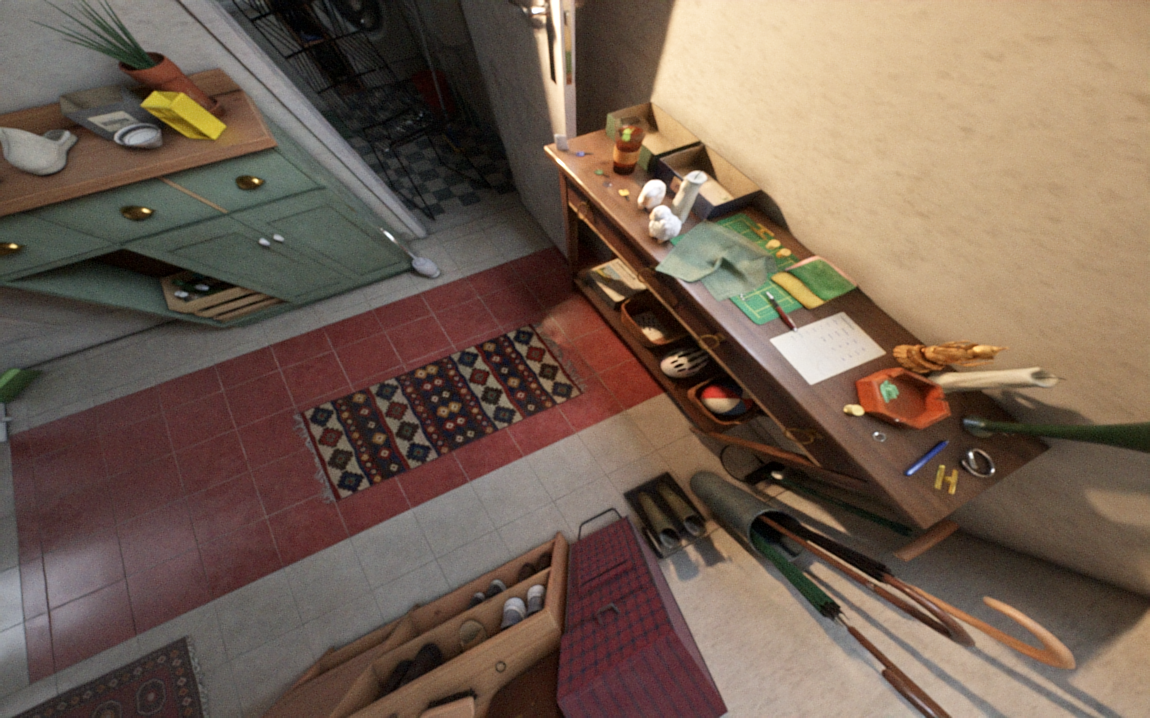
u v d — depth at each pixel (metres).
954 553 0.652
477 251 1.591
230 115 0.765
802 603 0.688
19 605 1.040
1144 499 0.398
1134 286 0.305
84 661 0.990
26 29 0.604
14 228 0.724
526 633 0.680
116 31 0.612
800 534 0.738
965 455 0.439
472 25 0.870
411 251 1.557
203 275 1.207
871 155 0.411
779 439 1.158
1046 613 0.497
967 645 0.350
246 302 1.277
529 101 0.839
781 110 0.467
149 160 0.706
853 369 0.484
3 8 0.575
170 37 0.684
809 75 0.413
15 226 0.721
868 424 0.453
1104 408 0.377
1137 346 0.326
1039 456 0.468
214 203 0.856
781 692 0.546
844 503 0.844
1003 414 0.461
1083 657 0.435
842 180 0.458
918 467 0.425
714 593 0.819
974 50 0.297
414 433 1.252
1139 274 0.298
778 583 0.765
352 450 1.228
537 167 1.126
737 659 0.632
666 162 0.599
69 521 1.130
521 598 0.872
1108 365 0.352
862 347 0.497
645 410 1.306
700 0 0.466
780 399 0.539
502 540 1.128
